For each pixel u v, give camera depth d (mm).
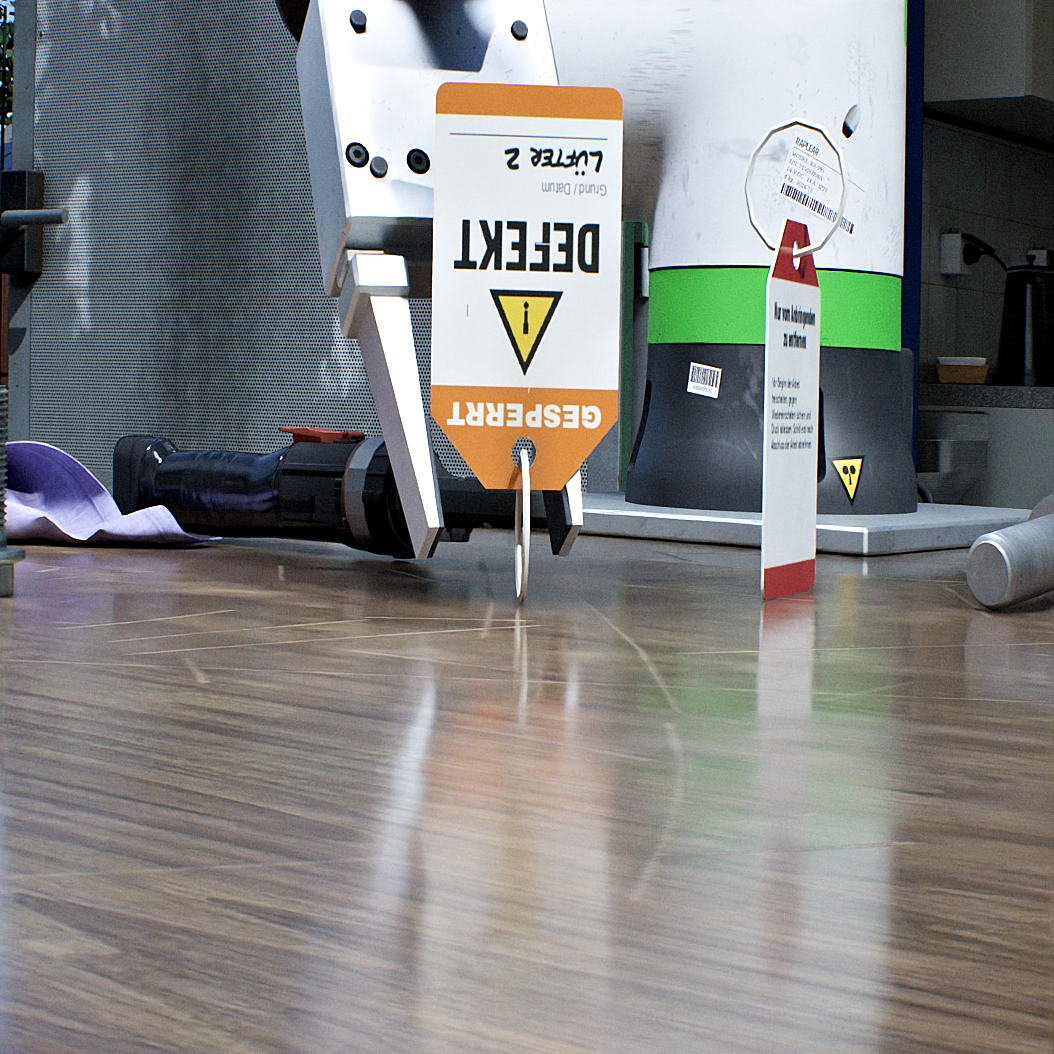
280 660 509
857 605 689
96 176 3290
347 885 278
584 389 662
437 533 647
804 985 235
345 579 734
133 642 536
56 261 3327
